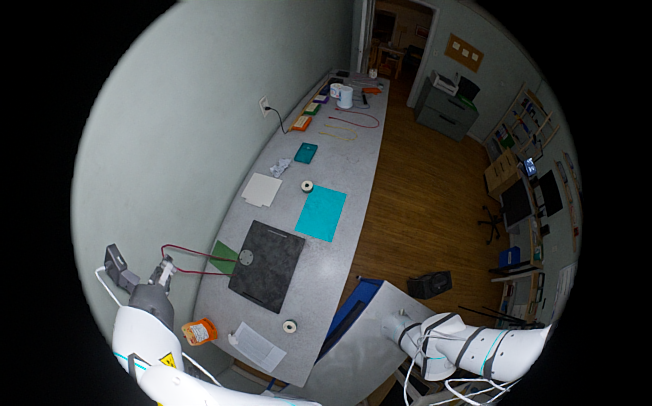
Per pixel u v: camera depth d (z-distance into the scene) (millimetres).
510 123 1186
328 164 814
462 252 1341
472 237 1396
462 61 968
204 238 604
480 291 1142
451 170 1739
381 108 1020
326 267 632
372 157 832
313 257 647
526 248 911
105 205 107
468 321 1026
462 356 137
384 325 574
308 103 1006
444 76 1338
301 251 649
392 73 2912
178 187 407
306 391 442
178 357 60
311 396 426
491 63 608
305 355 486
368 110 1003
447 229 1445
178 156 367
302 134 902
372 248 1401
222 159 596
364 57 1343
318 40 814
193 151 427
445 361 195
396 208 1540
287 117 974
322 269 629
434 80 1340
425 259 1343
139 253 253
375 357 524
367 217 1509
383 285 663
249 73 494
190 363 388
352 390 442
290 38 559
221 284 592
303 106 1022
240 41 324
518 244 1107
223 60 329
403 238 1427
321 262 639
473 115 1381
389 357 518
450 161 1798
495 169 1397
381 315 610
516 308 540
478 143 2037
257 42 402
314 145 849
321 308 569
